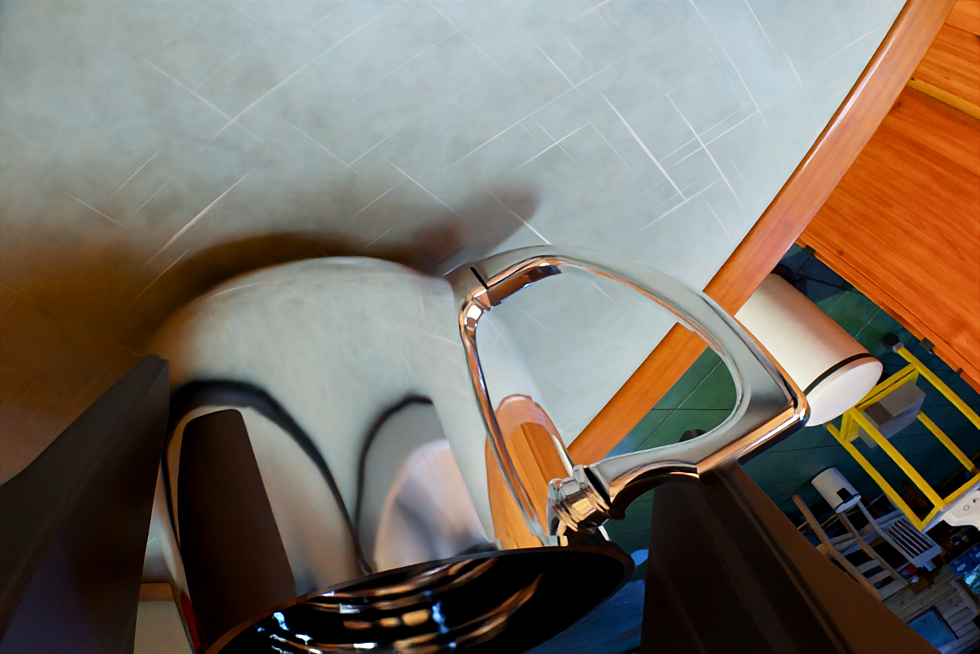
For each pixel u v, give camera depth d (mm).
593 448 193
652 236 135
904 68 122
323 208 104
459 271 115
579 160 115
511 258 110
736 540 70
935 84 895
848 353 1365
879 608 55
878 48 116
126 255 96
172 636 137
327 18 80
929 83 918
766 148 127
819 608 55
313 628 101
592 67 101
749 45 106
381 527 63
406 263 108
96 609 50
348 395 77
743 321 1563
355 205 106
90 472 50
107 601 54
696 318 85
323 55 85
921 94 1044
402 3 82
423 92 95
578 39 96
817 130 128
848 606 55
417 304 94
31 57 66
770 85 115
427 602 112
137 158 85
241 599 58
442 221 115
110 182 86
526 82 99
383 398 77
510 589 109
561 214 123
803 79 116
